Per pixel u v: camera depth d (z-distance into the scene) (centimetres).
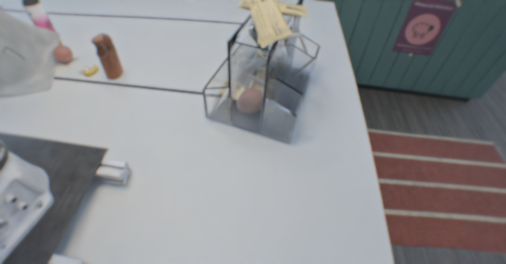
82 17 106.4
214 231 50.8
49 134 63.7
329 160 64.0
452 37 157.6
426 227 127.5
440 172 151.3
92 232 48.4
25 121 66.1
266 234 51.0
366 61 178.8
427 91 191.2
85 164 53.6
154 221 51.2
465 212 133.7
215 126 69.3
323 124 72.0
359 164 63.6
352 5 151.5
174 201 54.5
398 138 168.3
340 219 53.8
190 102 74.7
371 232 52.0
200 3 118.7
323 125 71.7
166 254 47.0
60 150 55.4
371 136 168.4
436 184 145.3
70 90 75.3
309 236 51.1
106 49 69.4
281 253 48.6
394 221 129.4
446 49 164.2
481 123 183.4
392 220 129.7
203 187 57.3
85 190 49.7
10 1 114.5
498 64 167.3
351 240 50.8
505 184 147.1
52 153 54.7
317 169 62.1
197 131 67.8
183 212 53.0
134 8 113.3
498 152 164.4
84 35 96.6
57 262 40.8
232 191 57.1
